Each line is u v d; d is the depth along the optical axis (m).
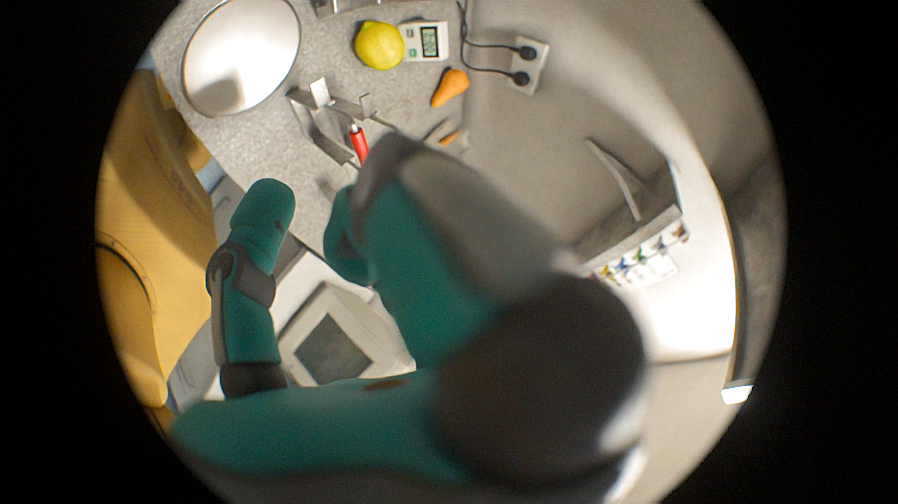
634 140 0.298
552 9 0.200
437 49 0.272
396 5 0.194
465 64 0.416
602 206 0.497
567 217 0.638
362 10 0.168
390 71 0.308
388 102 0.363
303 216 0.362
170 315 0.069
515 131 0.547
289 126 0.229
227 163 0.167
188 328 0.101
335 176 0.379
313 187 0.346
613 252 0.349
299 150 0.272
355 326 0.480
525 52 0.294
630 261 0.514
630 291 0.588
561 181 0.558
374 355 0.448
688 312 0.339
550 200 0.646
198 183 0.189
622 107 0.270
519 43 0.299
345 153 0.242
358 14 0.170
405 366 0.459
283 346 0.428
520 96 0.445
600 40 0.192
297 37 0.108
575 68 0.287
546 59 0.316
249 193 0.056
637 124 0.266
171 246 0.075
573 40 0.235
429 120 0.511
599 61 0.233
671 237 0.333
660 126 0.218
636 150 0.308
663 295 0.441
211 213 0.219
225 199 0.528
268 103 0.175
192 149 0.297
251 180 0.220
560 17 0.206
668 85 0.140
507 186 0.752
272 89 0.131
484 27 0.331
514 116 0.509
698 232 0.237
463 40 0.353
